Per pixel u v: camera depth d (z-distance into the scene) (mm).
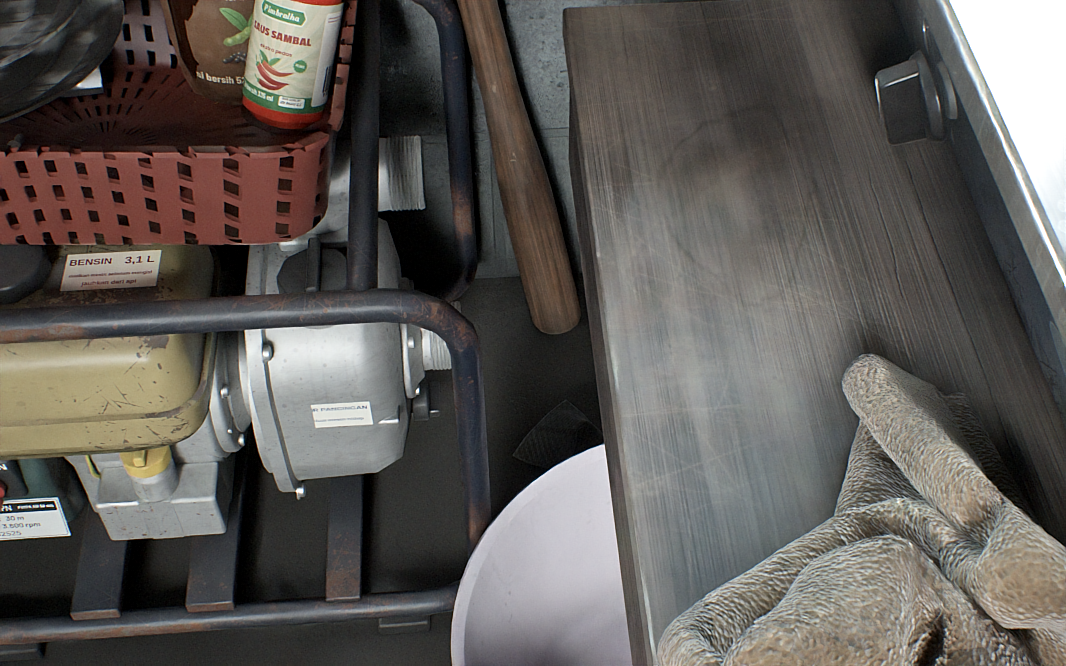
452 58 1118
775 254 597
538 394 1313
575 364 1338
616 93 669
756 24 706
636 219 611
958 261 595
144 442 936
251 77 966
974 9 534
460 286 1336
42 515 1088
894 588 393
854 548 409
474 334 867
